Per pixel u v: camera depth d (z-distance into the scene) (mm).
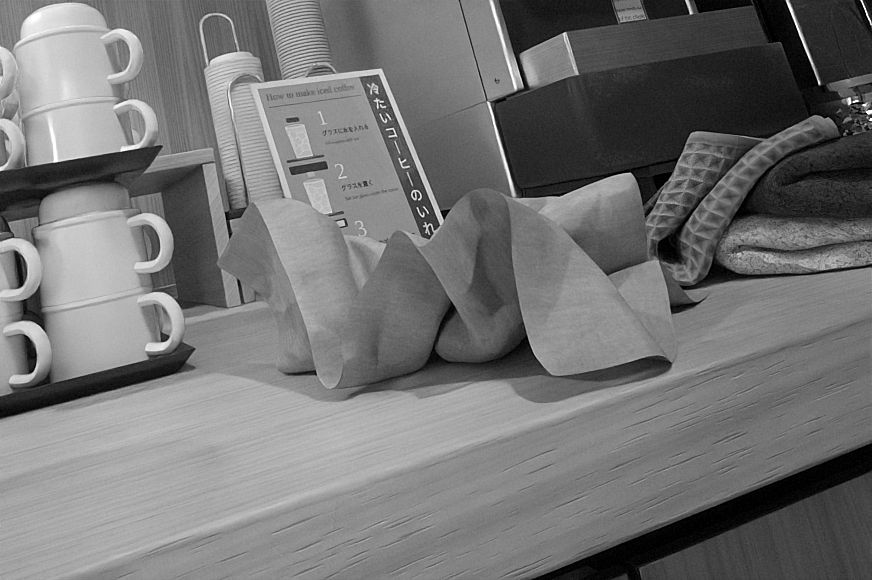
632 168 649
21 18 1302
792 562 293
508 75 739
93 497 267
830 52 806
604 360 271
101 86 546
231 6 1409
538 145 708
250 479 252
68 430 387
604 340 276
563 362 270
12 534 246
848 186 381
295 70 1036
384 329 344
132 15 1355
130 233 528
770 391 277
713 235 414
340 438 277
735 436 269
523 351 355
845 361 290
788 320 312
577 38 677
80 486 284
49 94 536
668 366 282
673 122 668
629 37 692
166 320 872
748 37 730
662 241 483
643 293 337
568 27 828
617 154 643
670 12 841
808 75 800
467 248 309
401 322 344
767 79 710
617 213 368
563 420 254
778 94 708
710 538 287
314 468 250
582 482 249
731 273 443
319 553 223
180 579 212
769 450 270
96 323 497
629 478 254
